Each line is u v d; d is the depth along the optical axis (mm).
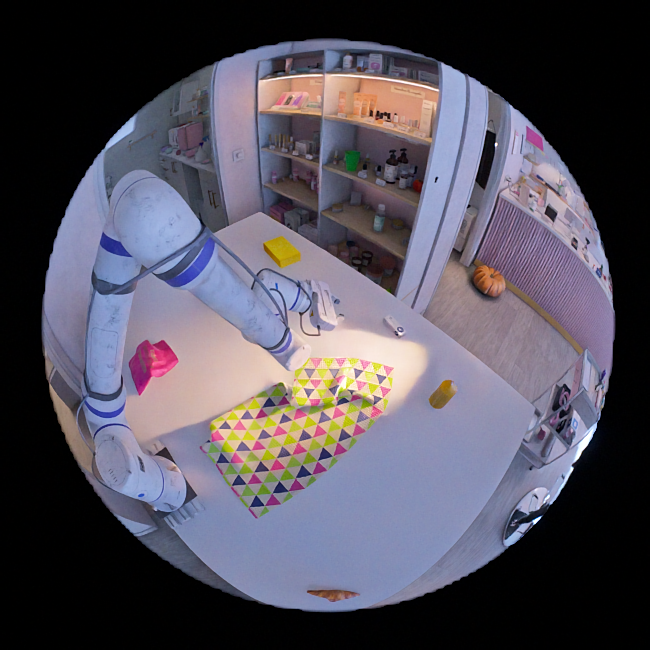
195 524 606
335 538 629
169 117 2636
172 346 1021
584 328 1760
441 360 1034
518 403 905
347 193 1616
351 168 1244
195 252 366
